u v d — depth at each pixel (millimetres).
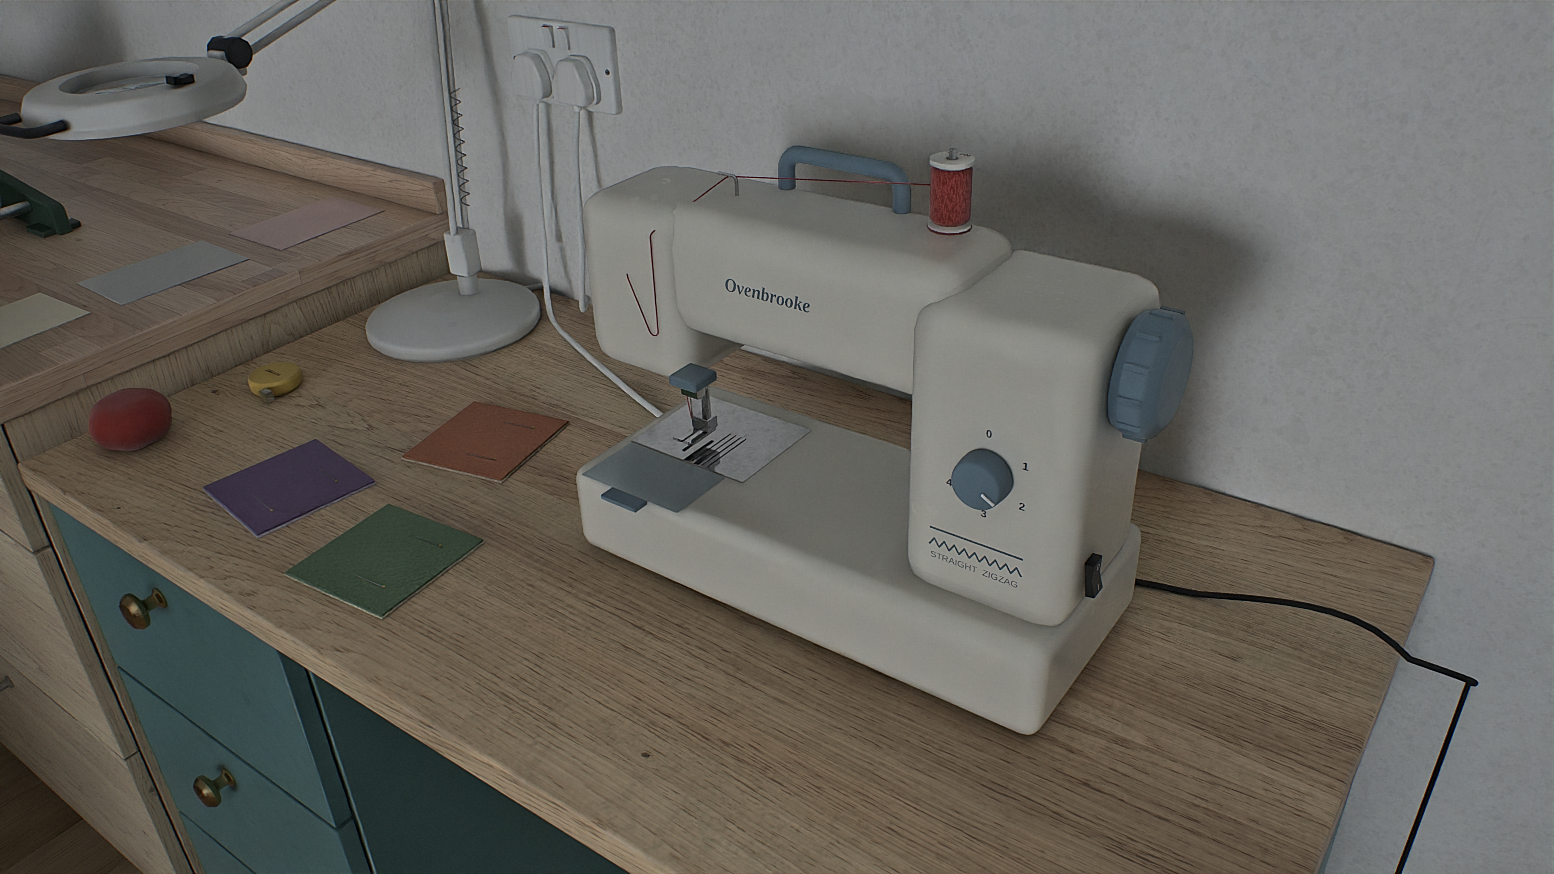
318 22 1420
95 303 1214
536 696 787
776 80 1060
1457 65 740
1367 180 803
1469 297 796
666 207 777
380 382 1189
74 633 1187
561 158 1270
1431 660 926
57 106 854
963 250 696
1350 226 823
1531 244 759
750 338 771
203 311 1197
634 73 1156
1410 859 1017
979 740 740
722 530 820
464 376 1194
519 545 938
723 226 751
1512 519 842
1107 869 652
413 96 1373
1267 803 688
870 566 774
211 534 963
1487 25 721
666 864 665
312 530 964
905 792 705
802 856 667
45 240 1385
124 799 1358
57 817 1670
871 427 1081
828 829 683
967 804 696
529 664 815
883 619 757
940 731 748
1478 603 884
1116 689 775
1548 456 809
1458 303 802
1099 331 635
